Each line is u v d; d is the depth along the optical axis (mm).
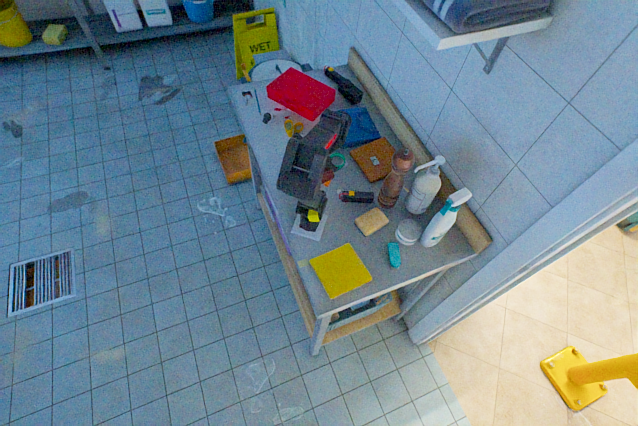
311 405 1631
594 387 1739
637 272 2136
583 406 1690
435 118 1144
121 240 1992
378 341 1805
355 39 1488
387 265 1071
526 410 1689
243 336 1769
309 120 1371
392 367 1744
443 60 1031
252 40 2362
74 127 2403
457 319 1449
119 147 2341
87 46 2860
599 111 678
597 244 2220
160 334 1744
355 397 1662
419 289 1471
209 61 2879
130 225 2046
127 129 2429
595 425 1682
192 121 2513
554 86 744
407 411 1647
